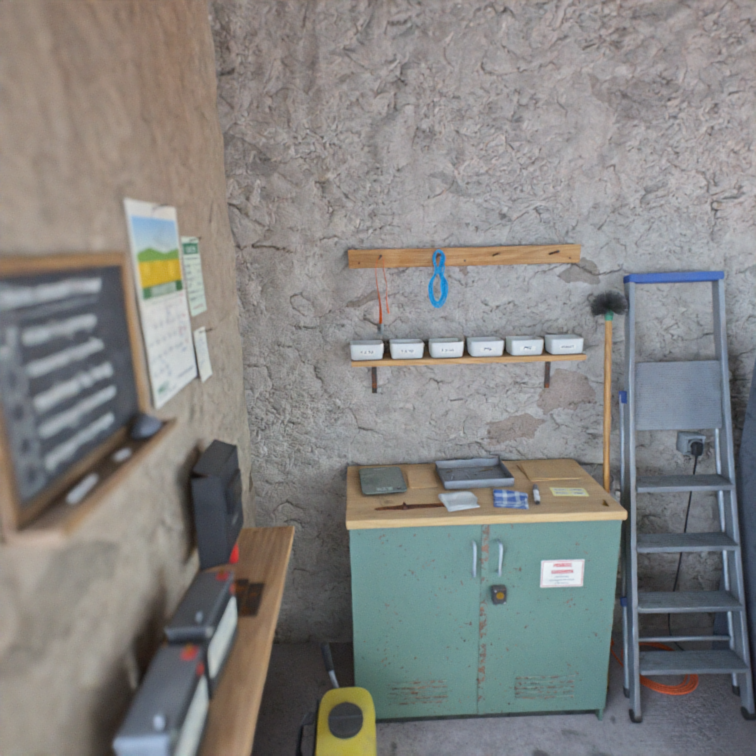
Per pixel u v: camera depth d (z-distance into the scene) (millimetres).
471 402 2213
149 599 1137
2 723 686
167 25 1384
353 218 2004
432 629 1912
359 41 1863
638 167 2009
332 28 1844
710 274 2047
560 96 1933
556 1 1855
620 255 2083
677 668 2034
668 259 2092
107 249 985
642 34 1892
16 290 698
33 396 725
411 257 2015
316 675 2290
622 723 2058
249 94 1885
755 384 2033
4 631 680
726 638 2122
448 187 1993
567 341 2015
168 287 1273
